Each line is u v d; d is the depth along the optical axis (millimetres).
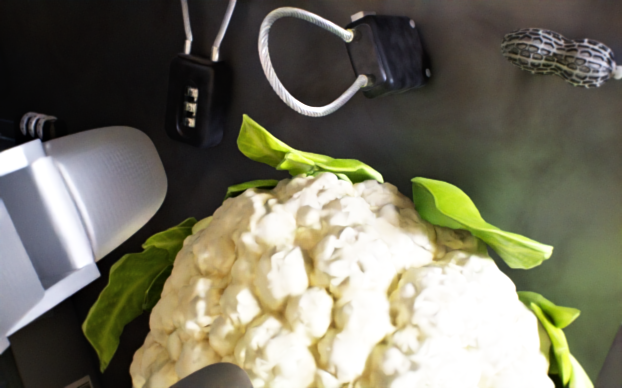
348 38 260
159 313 273
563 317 234
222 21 341
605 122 268
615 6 259
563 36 270
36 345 425
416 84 286
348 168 261
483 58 288
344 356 217
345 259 223
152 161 145
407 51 281
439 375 209
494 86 287
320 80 329
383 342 221
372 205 249
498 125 290
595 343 287
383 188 257
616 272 277
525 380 220
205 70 344
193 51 365
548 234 288
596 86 259
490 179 296
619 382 52
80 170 126
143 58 383
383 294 224
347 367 217
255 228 242
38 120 420
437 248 237
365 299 220
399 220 234
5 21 437
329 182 250
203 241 258
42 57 425
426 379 208
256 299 237
